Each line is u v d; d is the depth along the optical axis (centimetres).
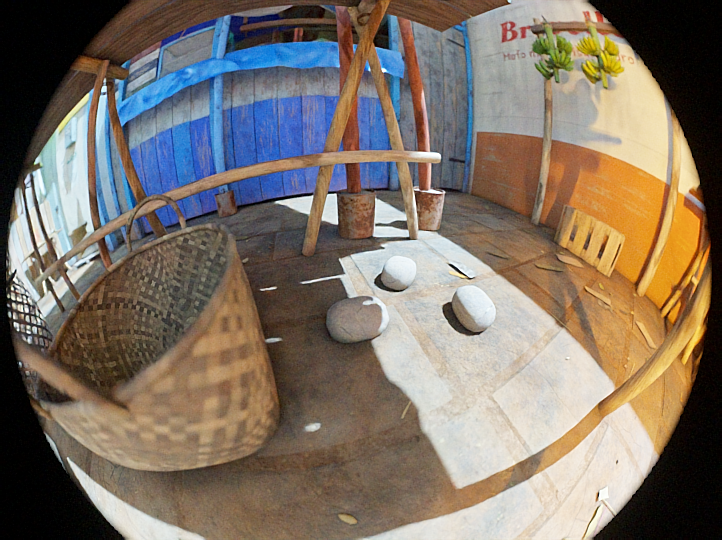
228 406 11.5
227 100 92.2
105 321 15.7
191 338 9.8
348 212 69.6
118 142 21.0
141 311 25.6
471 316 34.2
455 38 89.2
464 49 97.5
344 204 68.7
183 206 119.0
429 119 138.5
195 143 98.3
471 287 39.5
